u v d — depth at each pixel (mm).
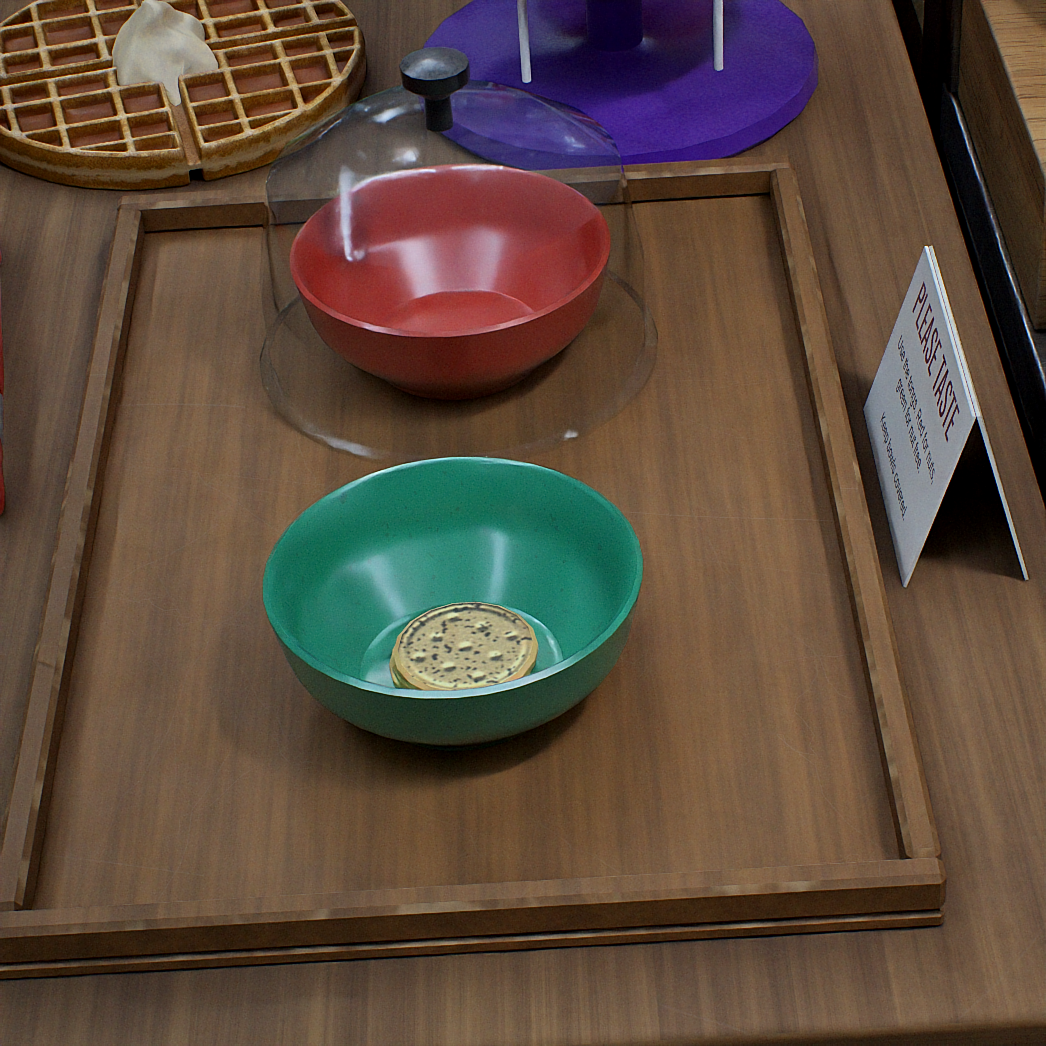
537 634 824
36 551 892
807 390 930
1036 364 1015
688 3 1154
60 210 1071
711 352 953
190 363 967
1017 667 817
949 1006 710
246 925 725
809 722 793
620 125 1073
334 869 756
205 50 1127
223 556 874
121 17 1175
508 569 837
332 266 965
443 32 1149
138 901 750
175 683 825
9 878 741
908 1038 708
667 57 1112
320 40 1140
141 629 847
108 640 843
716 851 753
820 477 890
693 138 1064
